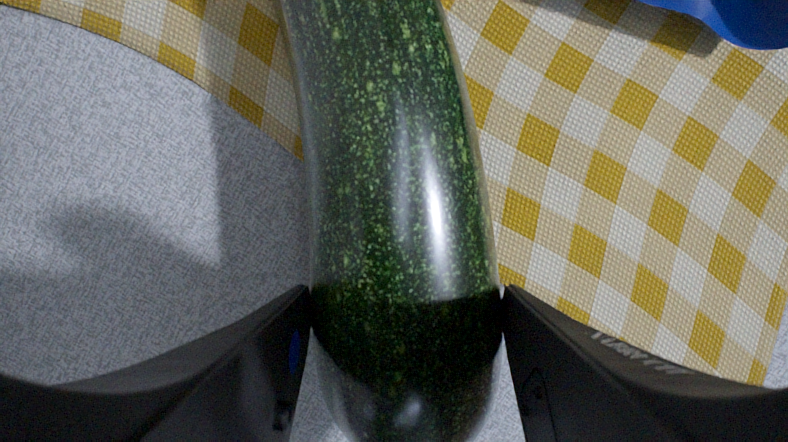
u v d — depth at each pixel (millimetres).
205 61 165
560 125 167
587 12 162
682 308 176
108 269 175
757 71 164
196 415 72
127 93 167
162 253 175
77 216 173
